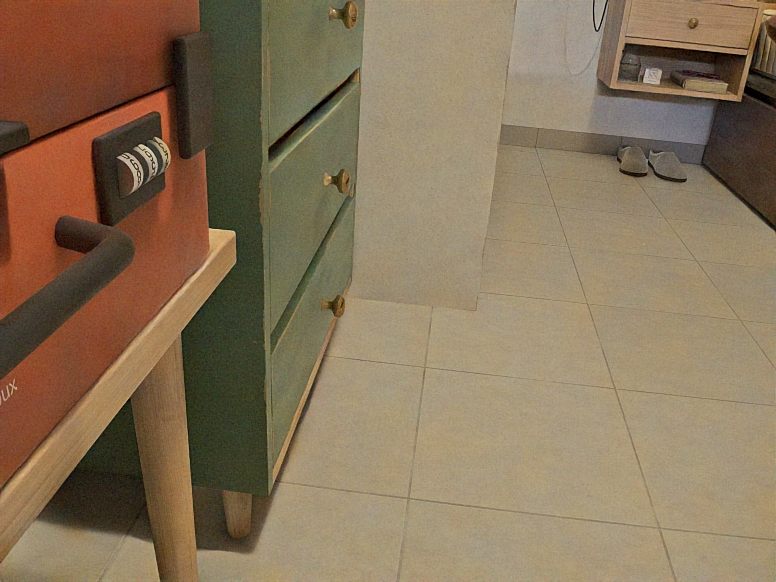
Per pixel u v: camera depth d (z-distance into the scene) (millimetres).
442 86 1217
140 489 881
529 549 833
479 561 812
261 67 549
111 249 259
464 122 1240
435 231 1337
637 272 1645
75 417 314
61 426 304
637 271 1650
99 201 313
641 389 1177
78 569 758
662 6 2189
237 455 726
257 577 769
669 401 1148
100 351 332
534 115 2678
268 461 727
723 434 1072
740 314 1472
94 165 307
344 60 924
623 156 2554
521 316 1396
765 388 1204
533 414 1091
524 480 948
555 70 2597
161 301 400
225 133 576
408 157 1280
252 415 701
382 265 1381
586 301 1479
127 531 815
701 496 937
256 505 871
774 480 976
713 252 1805
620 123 2654
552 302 1464
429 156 1274
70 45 275
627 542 852
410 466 959
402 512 878
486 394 1134
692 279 1629
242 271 630
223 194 600
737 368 1261
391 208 1327
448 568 799
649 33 2229
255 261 625
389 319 1347
